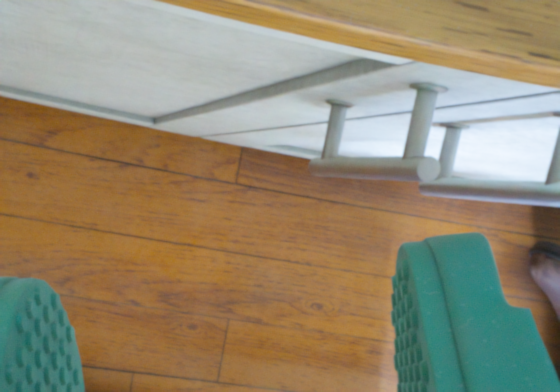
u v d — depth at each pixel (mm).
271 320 1075
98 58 492
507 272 1137
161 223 1023
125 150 999
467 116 410
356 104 431
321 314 1089
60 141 981
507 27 228
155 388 1056
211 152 1022
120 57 470
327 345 1098
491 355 99
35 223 990
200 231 1035
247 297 1063
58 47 480
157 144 1006
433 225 1102
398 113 446
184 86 547
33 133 973
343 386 1113
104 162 996
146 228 1020
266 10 215
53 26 410
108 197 1004
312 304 1084
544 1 229
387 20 220
